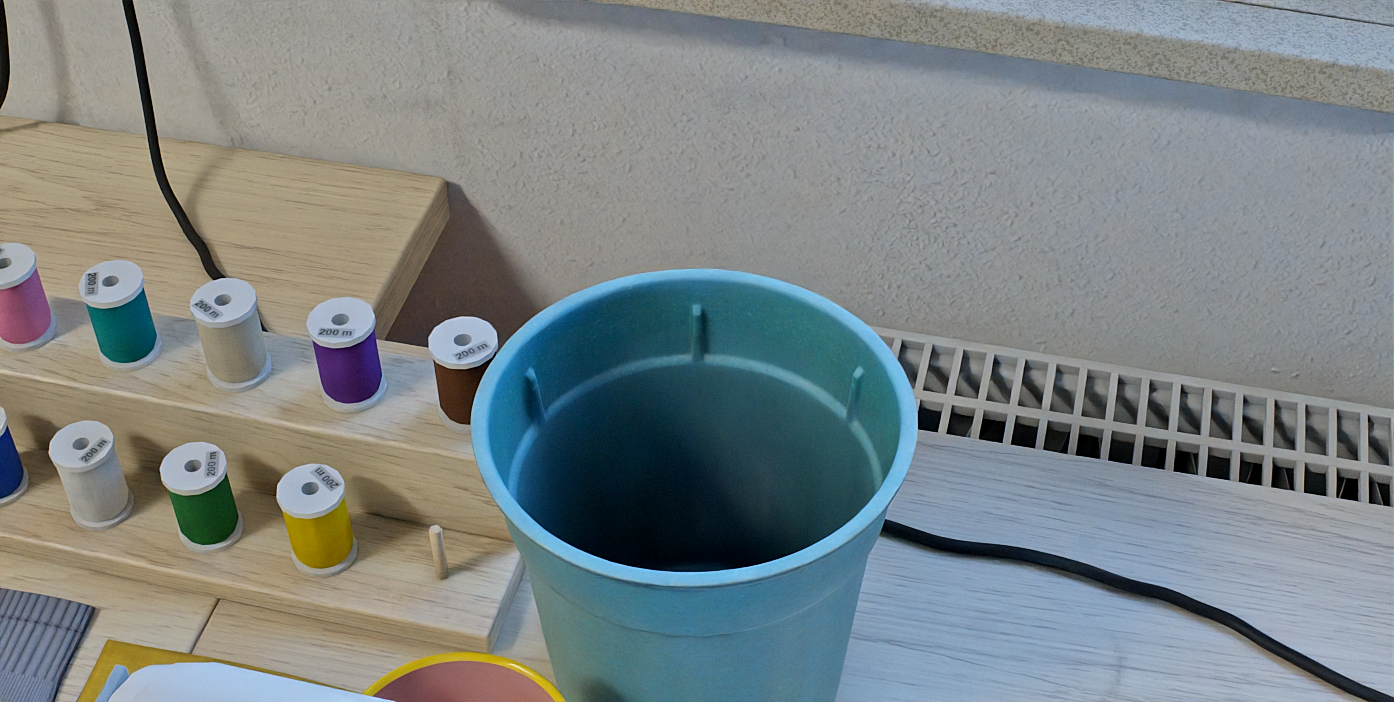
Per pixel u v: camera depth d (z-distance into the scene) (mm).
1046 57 864
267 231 1019
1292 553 846
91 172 1060
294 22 1010
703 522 828
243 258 1003
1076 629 817
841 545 647
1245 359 1010
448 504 834
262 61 1035
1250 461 950
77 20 1046
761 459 796
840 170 990
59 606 823
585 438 773
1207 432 957
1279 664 800
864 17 874
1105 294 1004
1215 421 985
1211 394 977
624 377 767
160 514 852
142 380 844
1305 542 850
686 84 976
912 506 870
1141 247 976
